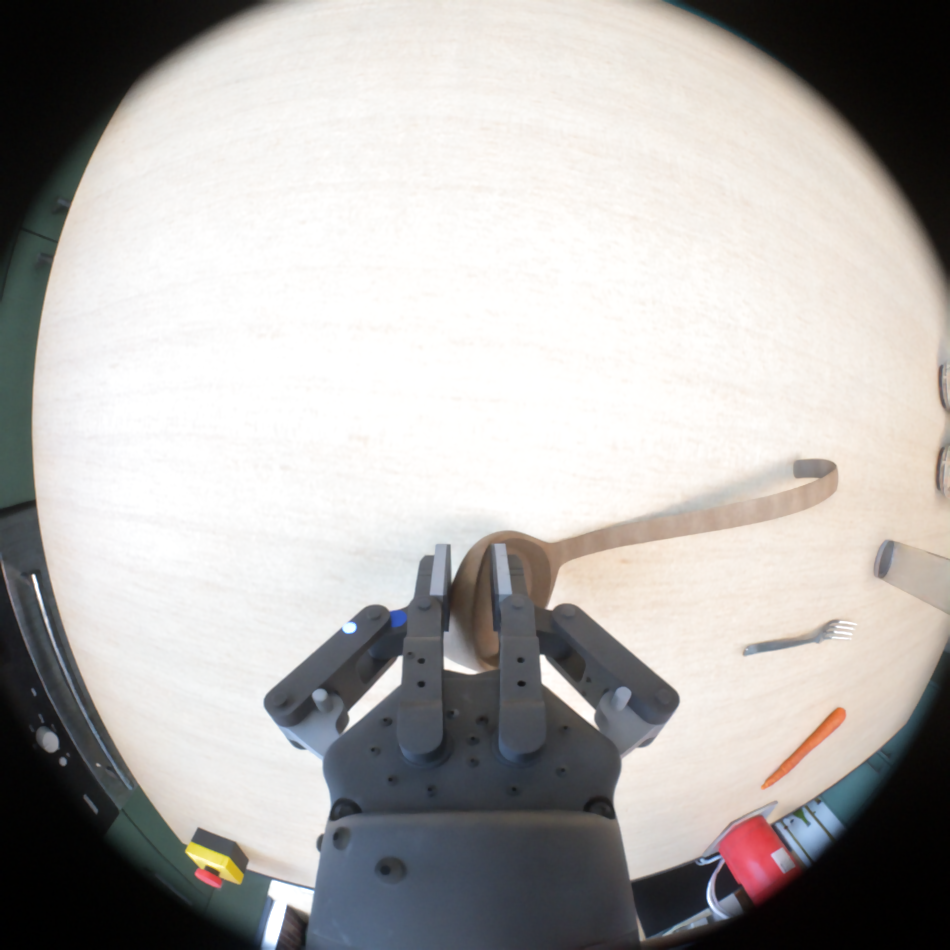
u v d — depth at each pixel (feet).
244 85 0.567
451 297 0.713
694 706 0.904
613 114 0.649
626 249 0.711
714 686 0.897
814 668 0.943
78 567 0.746
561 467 0.773
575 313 0.729
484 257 0.704
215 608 0.782
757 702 0.934
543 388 0.749
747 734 0.961
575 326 0.733
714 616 0.854
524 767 0.265
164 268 0.653
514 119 0.648
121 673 0.804
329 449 0.744
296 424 0.733
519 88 0.630
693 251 0.716
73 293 0.625
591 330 0.736
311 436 0.739
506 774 0.260
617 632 0.839
